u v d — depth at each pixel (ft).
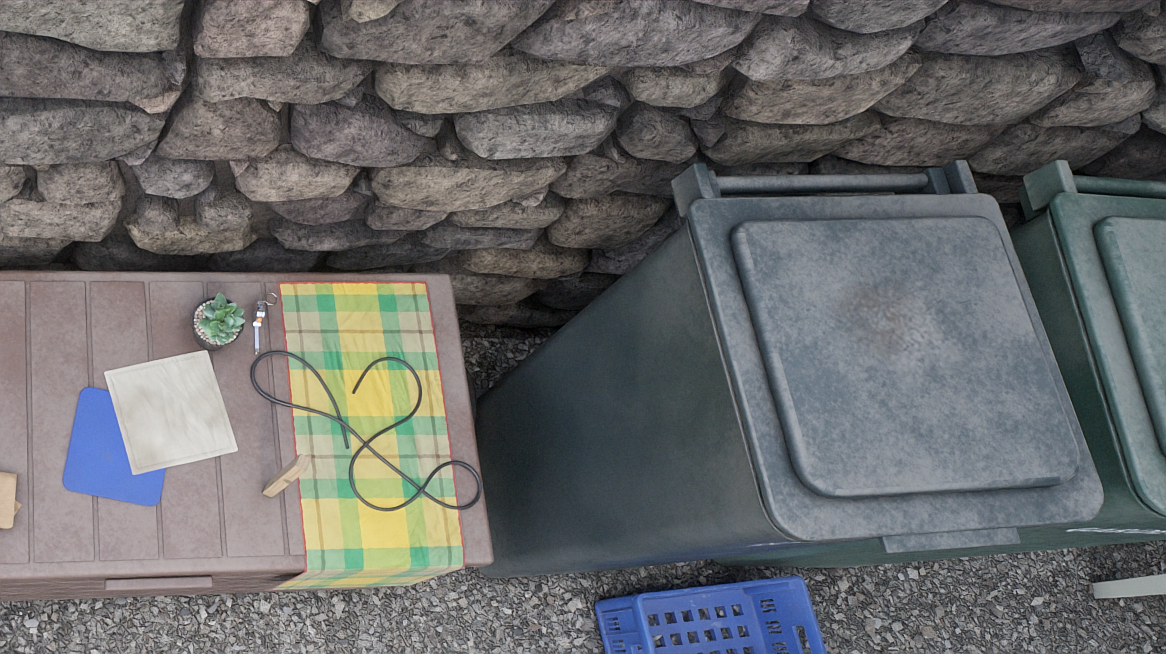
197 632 6.752
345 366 5.491
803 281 4.280
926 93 4.756
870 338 4.233
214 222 5.585
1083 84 4.850
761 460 4.085
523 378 6.144
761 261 4.286
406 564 5.210
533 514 6.119
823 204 4.502
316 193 5.351
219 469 5.245
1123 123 5.098
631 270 4.992
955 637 7.377
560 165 5.255
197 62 4.406
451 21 3.986
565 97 4.853
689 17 4.055
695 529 4.584
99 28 4.033
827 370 4.162
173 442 5.236
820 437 4.064
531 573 6.479
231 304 5.228
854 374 4.171
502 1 3.909
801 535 4.005
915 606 7.414
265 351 5.465
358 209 5.938
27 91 4.475
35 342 5.327
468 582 7.076
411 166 5.177
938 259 4.396
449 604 7.010
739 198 4.461
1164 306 4.463
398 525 5.254
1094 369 4.470
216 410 5.325
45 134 4.703
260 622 6.823
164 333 5.428
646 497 4.937
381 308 5.622
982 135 5.189
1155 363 4.366
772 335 4.184
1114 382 4.397
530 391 6.065
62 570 4.994
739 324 4.263
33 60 4.268
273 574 5.574
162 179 5.170
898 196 4.564
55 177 5.152
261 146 4.901
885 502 4.091
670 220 6.026
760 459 4.087
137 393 5.294
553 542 5.892
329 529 5.204
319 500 5.244
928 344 4.258
